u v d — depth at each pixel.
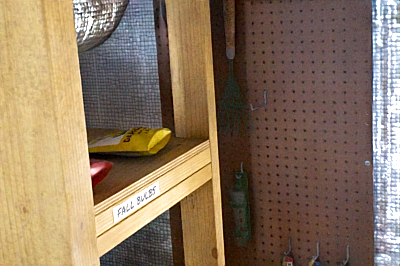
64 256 0.514
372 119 1.566
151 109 1.926
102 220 1.096
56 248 0.516
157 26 1.818
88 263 0.530
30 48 0.483
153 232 2.025
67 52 0.495
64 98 0.494
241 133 1.758
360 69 1.554
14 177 0.523
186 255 1.552
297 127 1.670
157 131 1.339
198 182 1.403
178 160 1.323
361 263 1.664
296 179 1.705
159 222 2.006
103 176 1.154
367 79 1.551
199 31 1.398
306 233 1.725
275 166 1.728
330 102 1.610
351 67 1.564
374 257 1.674
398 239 1.493
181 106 1.464
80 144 0.514
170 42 1.441
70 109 0.501
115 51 1.947
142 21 1.872
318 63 1.604
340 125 1.610
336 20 1.557
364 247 1.650
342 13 1.546
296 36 1.617
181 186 1.336
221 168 1.815
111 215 1.118
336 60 1.579
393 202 1.480
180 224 1.932
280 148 1.708
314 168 1.672
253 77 1.702
